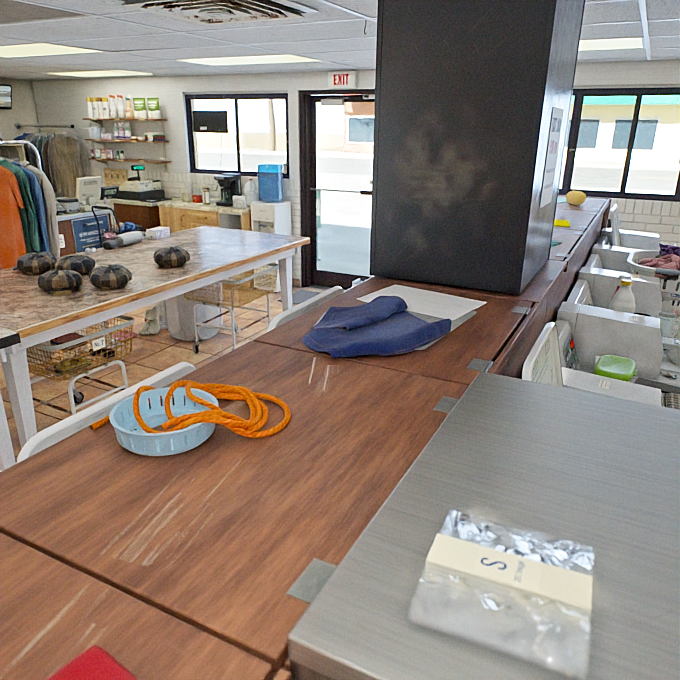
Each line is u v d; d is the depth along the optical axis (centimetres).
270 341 130.5
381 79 165.8
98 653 52.0
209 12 260.3
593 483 73.8
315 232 656.0
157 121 680.4
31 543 67.9
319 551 66.6
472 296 166.6
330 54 443.6
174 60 499.0
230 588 61.2
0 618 57.2
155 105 669.2
